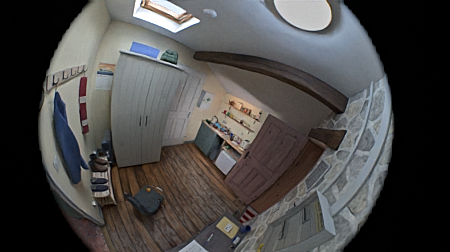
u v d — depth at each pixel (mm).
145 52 858
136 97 1024
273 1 186
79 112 445
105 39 485
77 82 300
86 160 554
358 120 202
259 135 1708
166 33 1012
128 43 801
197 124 2891
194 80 2045
